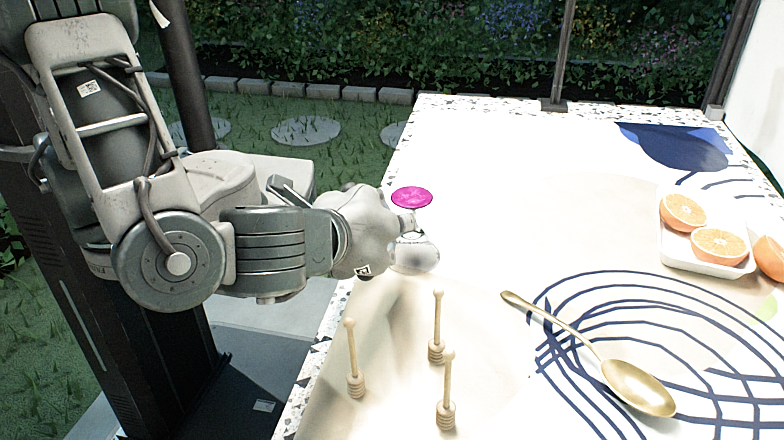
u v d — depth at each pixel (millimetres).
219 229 391
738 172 953
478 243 785
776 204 864
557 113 1189
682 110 1194
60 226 755
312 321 1686
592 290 696
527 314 660
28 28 344
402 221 560
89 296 829
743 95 1061
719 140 1062
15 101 664
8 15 335
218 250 374
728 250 704
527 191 907
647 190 905
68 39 352
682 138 1072
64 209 545
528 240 790
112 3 367
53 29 349
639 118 1160
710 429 524
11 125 676
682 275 718
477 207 867
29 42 345
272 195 859
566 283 708
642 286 701
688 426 527
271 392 1164
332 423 535
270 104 3242
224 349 1269
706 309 663
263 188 878
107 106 365
